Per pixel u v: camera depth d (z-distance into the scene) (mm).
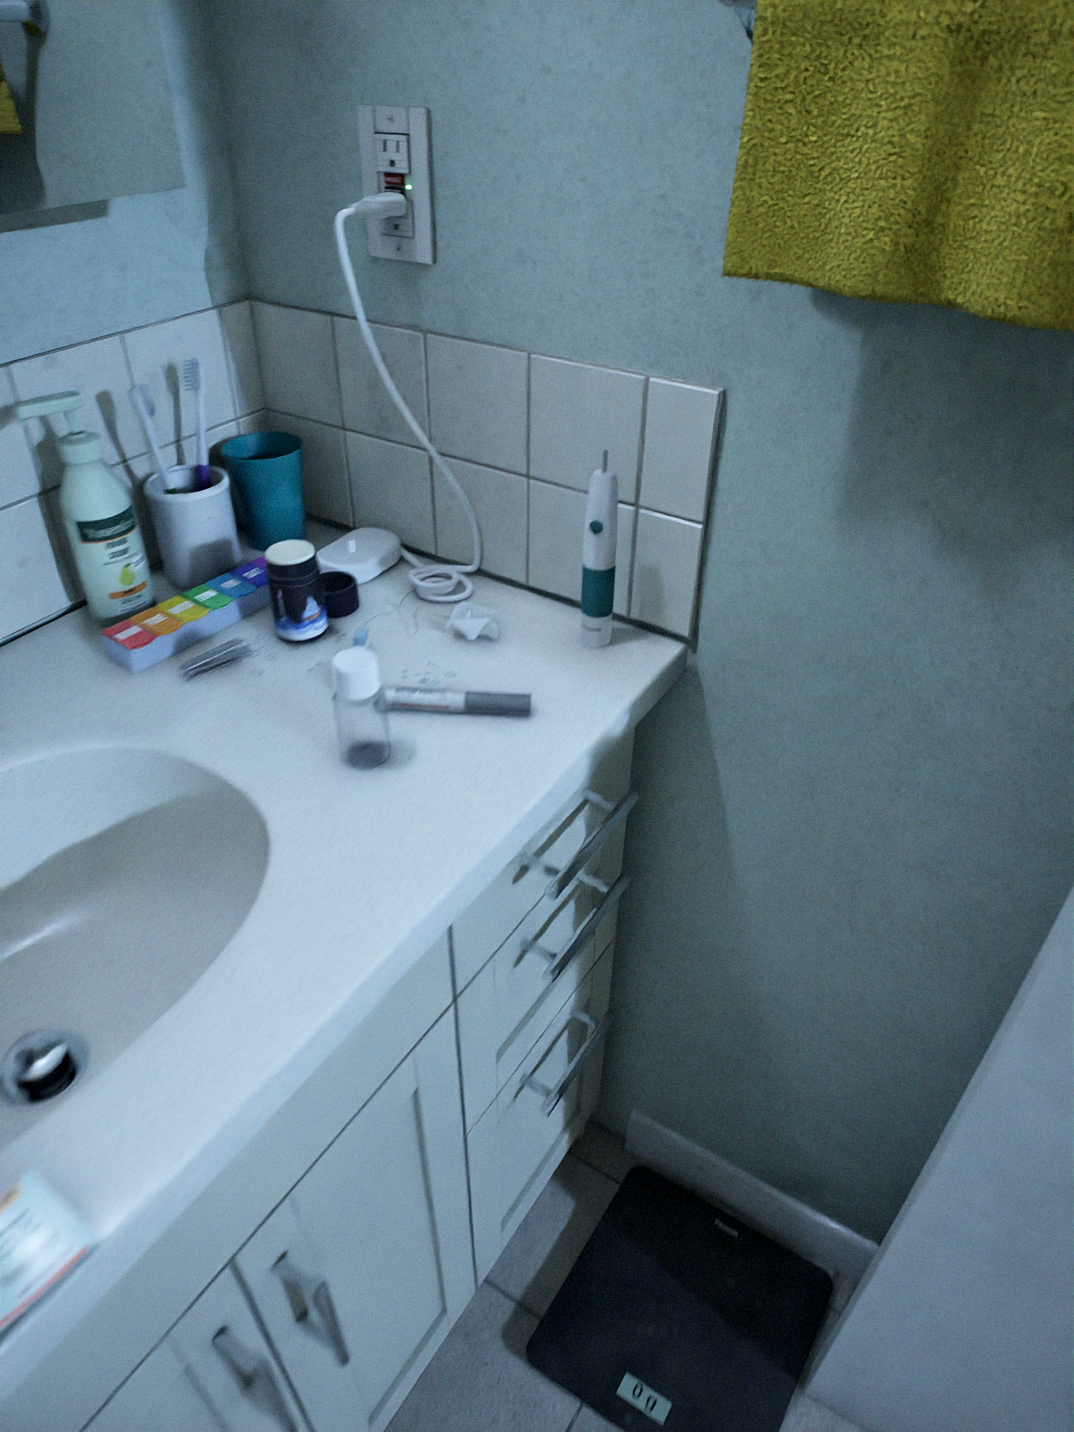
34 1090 633
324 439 921
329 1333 621
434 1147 784
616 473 758
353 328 830
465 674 757
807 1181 1121
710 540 750
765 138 515
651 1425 1005
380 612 834
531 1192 1104
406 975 633
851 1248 1123
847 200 506
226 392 898
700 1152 1207
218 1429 634
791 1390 1033
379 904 558
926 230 495
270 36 732
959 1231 748
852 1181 1072
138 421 758
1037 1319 755
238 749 674
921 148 472
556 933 890
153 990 665
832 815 822
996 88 450
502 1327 1106
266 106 768
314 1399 745
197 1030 485
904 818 782
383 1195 746
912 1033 901
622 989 1126
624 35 592
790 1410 1037
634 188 640
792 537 710
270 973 516
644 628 832
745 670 795
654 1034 1138
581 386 735
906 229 494
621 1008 1148
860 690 744
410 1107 733
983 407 590
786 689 782
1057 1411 810
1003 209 469
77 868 715
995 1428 877
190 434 880
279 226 826
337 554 876
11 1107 590
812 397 647
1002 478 605
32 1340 373
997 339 566
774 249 544
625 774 882
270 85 756
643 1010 1125
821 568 709
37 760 667
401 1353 920
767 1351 1067
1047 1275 720
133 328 795
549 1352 1064
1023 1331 774
